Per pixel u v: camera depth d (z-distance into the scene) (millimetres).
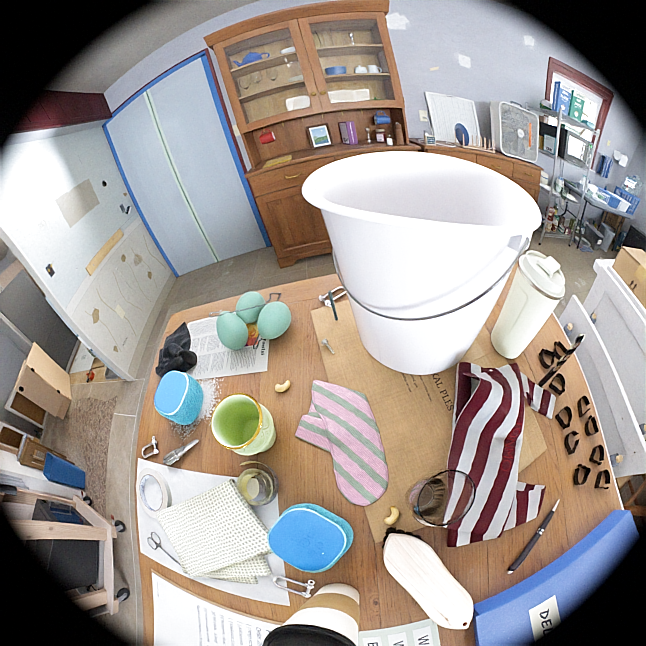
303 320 470
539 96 610
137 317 1629
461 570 143
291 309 495
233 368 428
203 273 2173
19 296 890
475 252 156
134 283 1606
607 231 1172
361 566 189
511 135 946
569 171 1145
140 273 1690
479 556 149
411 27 471
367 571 182
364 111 1228
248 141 1213
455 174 277
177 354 431
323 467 297
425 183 320
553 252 1509
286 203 1478
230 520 234
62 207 605
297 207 1511
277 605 143
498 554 137
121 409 1314
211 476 302
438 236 152
